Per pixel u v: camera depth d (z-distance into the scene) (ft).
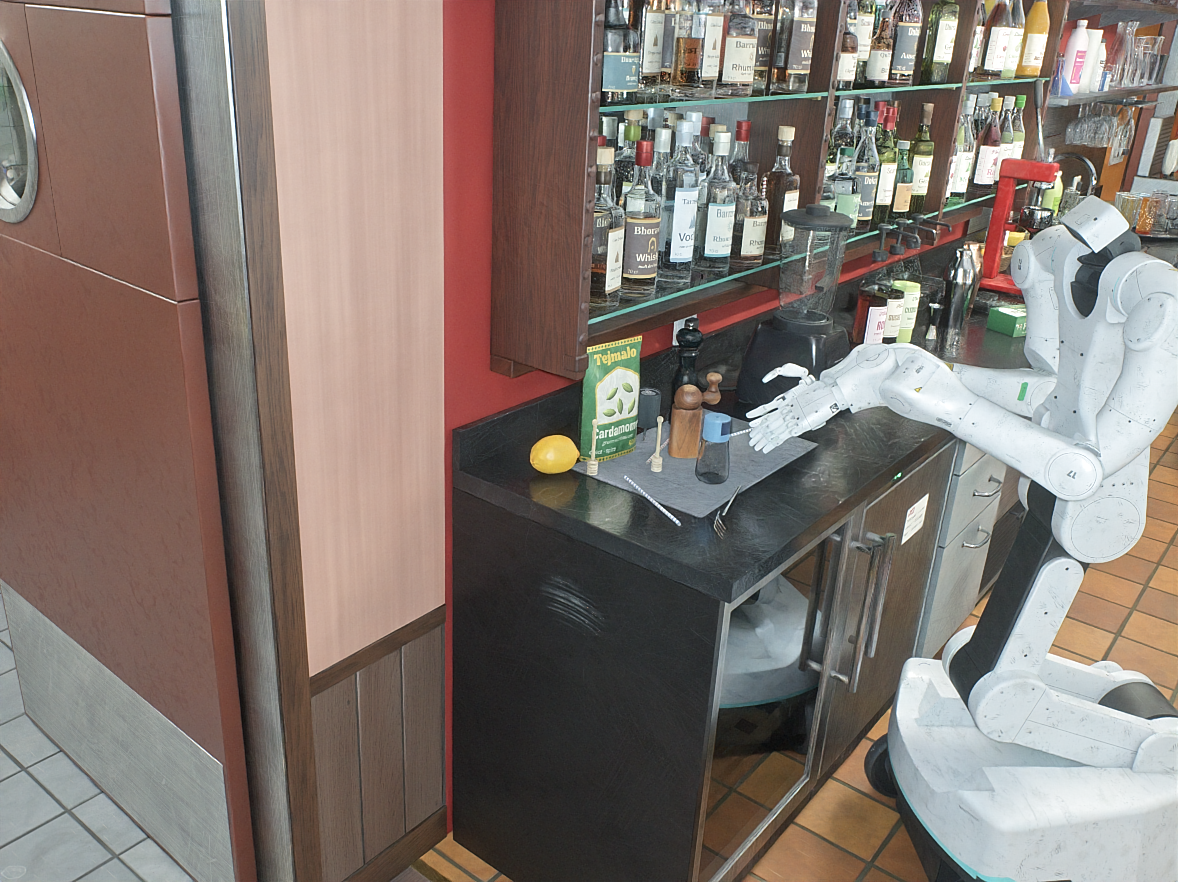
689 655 5.631
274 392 5.245
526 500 6.091
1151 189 16.016
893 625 8.392
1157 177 15.954
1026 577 6.520
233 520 5.633
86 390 6.044
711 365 8.541
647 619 5.751
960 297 9.775
